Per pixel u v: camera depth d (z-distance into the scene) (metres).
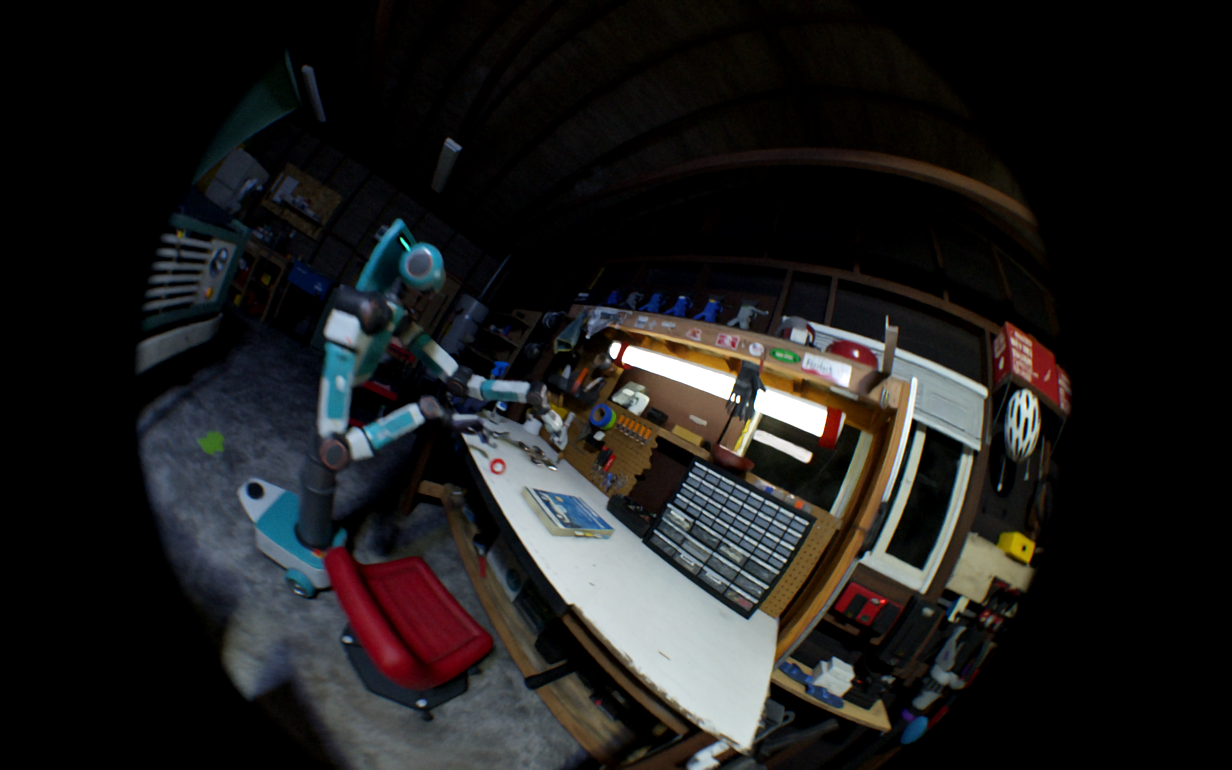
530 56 0.967
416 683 0.252
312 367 1.825
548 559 0.550
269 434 0.790
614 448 1.404
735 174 1.784
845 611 0.475
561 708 0.496
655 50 0.835
